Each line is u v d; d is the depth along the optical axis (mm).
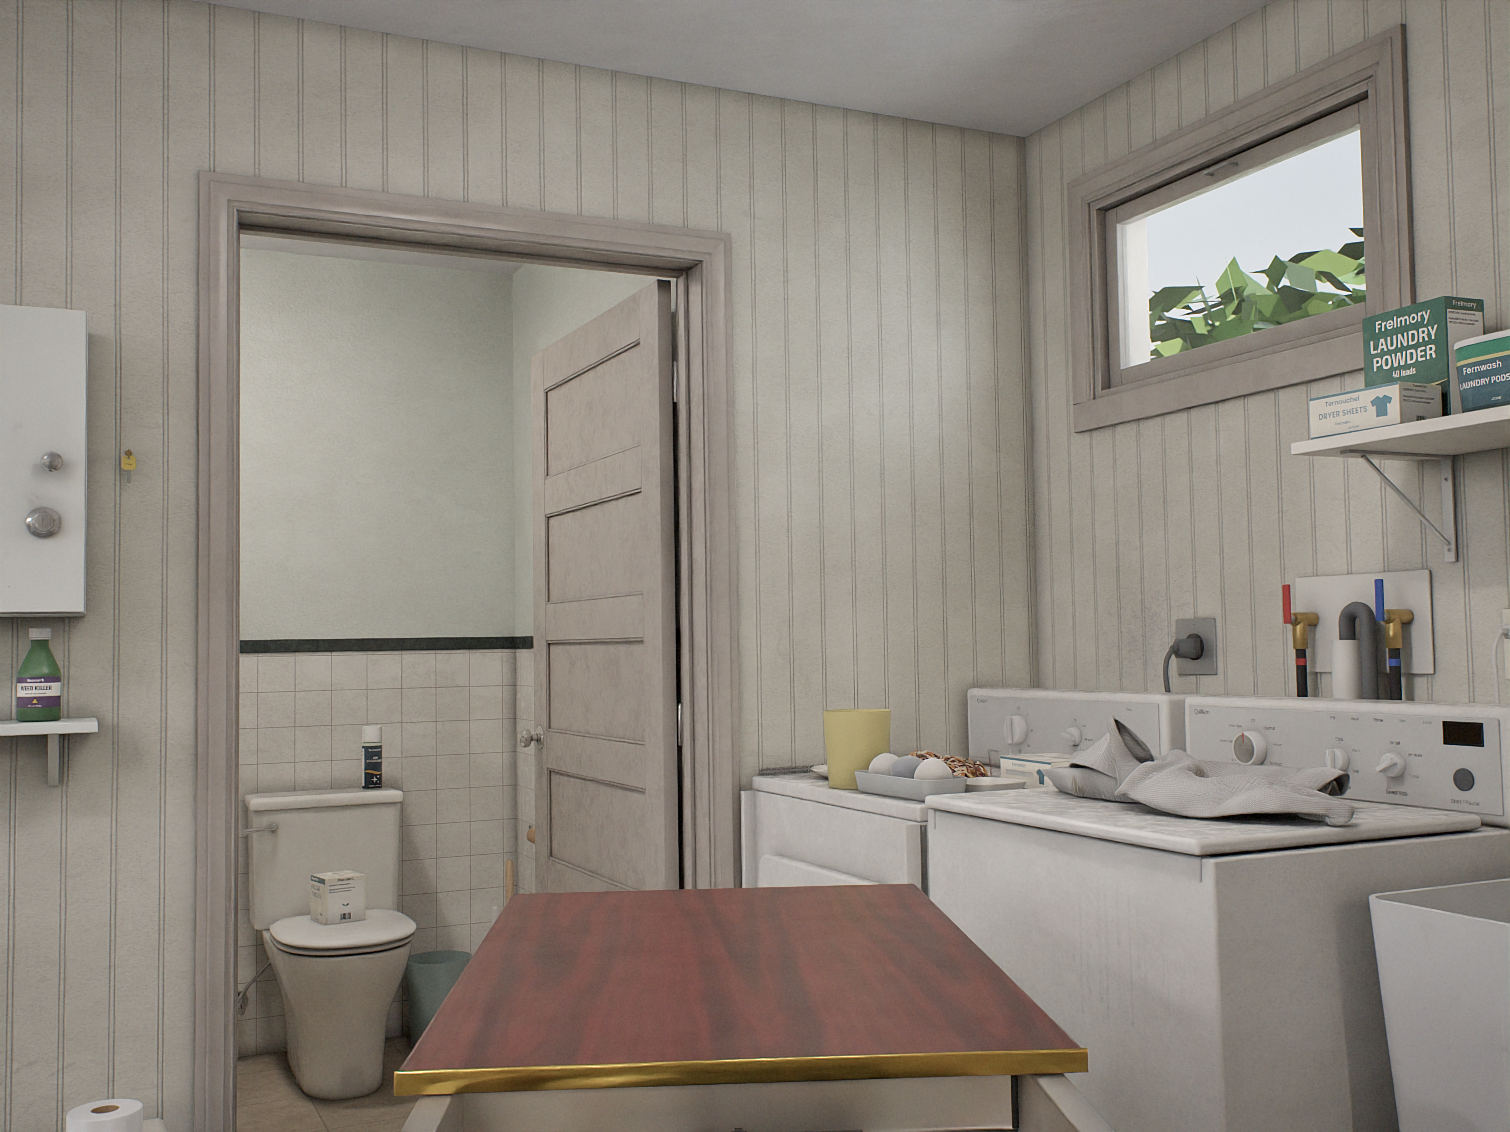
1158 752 2771
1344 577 2655
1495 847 2068
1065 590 3413
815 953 1628
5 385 2417
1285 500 2796
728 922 1818
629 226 3099
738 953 1634
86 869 2600
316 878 4028
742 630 3175
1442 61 2487
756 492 3208
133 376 2678
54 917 2575
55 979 2570
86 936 2594
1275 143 2860
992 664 3448
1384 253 2582
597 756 3627
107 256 2671
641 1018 1356
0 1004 2532
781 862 2929
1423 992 1800
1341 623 2603
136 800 2641
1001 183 3537
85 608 2469
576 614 3781
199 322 2720
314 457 4499
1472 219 2430
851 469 3314
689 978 1515
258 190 2775
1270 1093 1867
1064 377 3423
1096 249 3320
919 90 3260
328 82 2859
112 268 2674
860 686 3293
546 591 4015
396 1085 1195
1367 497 2620
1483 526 2405
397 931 3887
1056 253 3455
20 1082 2539
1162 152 3100
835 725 2816
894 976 1510
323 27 2861
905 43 3005
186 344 2720
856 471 3319
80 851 2598
